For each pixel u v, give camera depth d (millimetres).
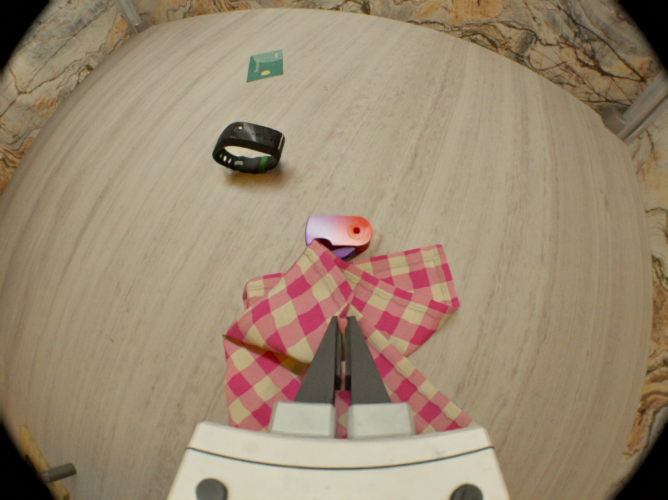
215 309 191
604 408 130
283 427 54
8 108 234
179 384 170
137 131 279
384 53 302
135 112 299
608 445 111
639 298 163
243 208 221
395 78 278
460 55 305
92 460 131
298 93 272
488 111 256
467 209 211
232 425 143
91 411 154
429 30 338
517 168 226
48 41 246
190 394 167
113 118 305
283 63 301
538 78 295
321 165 232
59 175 275
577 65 232
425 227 207
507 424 146
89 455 133
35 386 154
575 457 118
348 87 272
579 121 260
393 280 192
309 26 348
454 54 306
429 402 159
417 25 345
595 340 158
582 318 168
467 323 178
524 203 211
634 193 213
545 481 116
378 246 203
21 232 244
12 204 280
